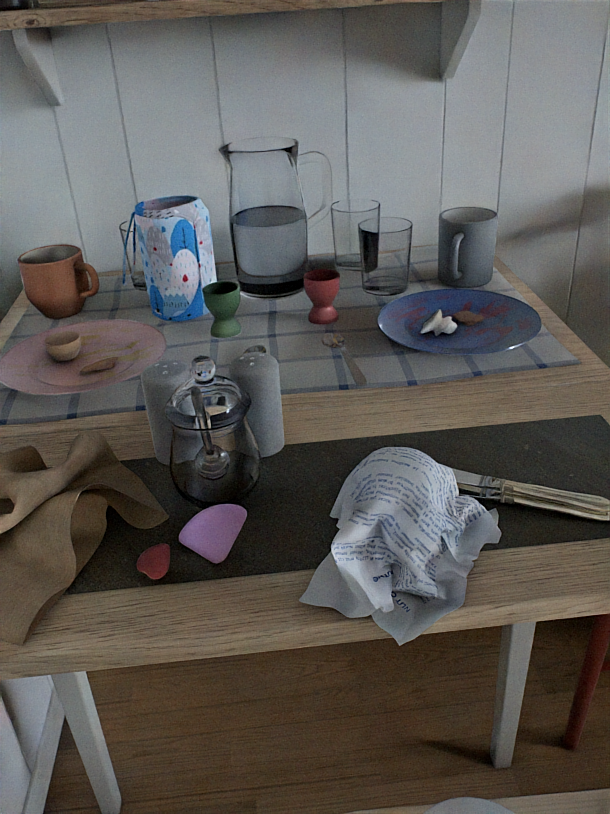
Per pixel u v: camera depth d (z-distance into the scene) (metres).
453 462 0.670
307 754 1.229
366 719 1.281
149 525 0.613
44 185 1.168
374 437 0.714
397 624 0.507
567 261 1.317
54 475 0.606
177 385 0.648
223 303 0.906
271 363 0.659
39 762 1.169
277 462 0.686
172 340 0.935
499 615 0.523
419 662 1.381
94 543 0.597
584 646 1.392
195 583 0.554
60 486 0.612
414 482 0.496
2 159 1.143
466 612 0.518
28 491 0.583
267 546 0.584
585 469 0.650
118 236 1.220
